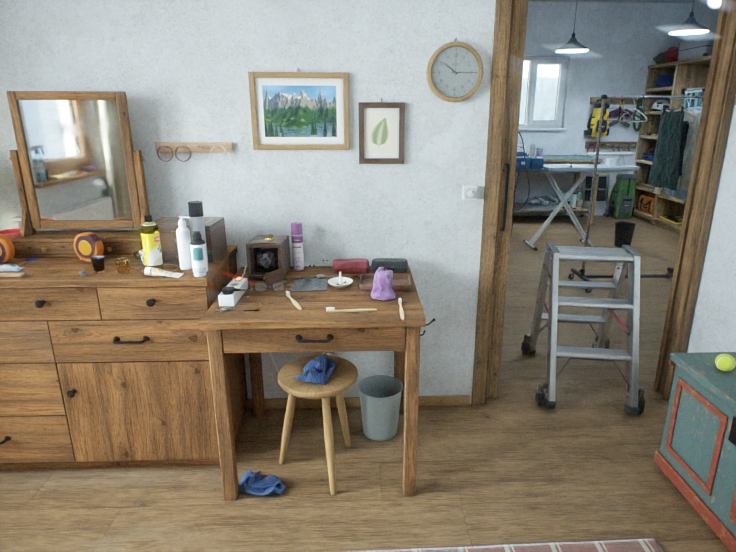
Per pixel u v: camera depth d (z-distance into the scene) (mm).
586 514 1936
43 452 2088
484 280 2461
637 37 6961
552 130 7221
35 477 2125
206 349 1984
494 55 2171
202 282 1893
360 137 2242
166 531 1852
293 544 1798
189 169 2273
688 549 1781
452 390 2642
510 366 3068
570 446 2331
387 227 2382
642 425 2490
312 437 2391
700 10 6722
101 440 2082
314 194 2326
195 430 2085
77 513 1934
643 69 7083
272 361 2557
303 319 1779
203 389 2033
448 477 2131
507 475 2143
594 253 2654
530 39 6918
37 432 2060
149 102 2187
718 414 1792
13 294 1892
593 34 6929
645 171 7448
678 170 4035
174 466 2188
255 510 1951
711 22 6513
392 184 2326
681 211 6969
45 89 2157
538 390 2633
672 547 1789
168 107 2195
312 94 2193
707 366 1934
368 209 2355
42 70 2135
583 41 6950
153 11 2087
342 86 2188
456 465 2203
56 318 1925
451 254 2432
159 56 2136
